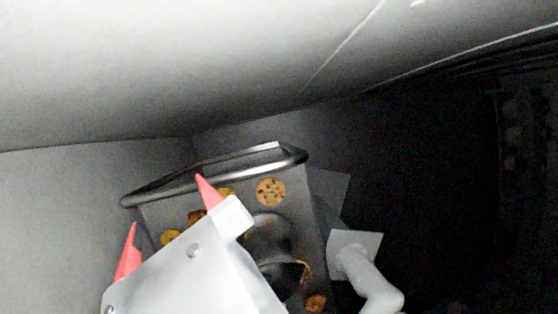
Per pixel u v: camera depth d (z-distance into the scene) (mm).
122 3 88
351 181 1449
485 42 310
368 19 208
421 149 1492
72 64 116
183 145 1154
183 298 51
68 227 293
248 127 1339
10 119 110
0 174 141
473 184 1609
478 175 1608
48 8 51
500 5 140
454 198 1589
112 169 508
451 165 1547
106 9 85
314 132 1387
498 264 1653
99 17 88
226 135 1329
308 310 590
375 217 1501
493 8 153
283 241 425
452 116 1504
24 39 54
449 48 365
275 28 198
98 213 406
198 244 68
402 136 1461
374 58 401
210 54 221
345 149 1421
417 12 191
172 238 521
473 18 195
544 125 1059
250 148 1166
